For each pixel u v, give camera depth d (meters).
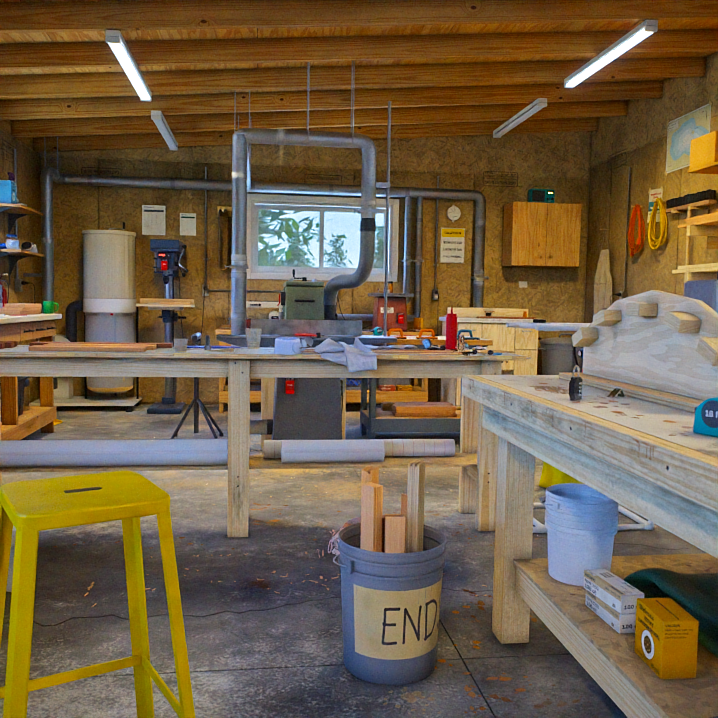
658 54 5.554
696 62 5.689
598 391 1.951
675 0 4.370
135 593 1.665
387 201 5.149
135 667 1.698
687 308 1.708
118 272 6.701
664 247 6.262
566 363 7.272
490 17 4.234
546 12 4.274
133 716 1.830
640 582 1.950
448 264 7.566
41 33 4.349
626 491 1.416
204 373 3.201
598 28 4.892
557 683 2.026
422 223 7.400
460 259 7.575
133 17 3.981
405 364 3.315
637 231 6.711
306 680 2.018
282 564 2.907
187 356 3.089
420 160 7.450
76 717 1.821
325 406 4.772
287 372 3.248
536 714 1.870
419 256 7.402
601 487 1.519
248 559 2.957
